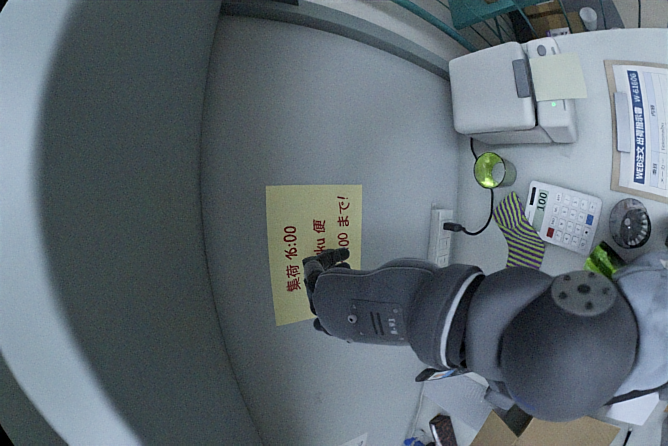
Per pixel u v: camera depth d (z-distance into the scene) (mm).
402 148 397
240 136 265
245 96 258
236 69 244
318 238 340
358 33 298
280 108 284
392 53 357
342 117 331
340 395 417
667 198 101
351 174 353
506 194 392
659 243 117
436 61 382
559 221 284
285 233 314
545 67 188
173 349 58
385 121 371
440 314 100
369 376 450
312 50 289
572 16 328
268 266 308
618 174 184
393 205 403
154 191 65
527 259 351
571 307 52
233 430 107
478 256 459
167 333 57
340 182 345
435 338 99
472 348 94
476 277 115
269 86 271
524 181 354
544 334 56
